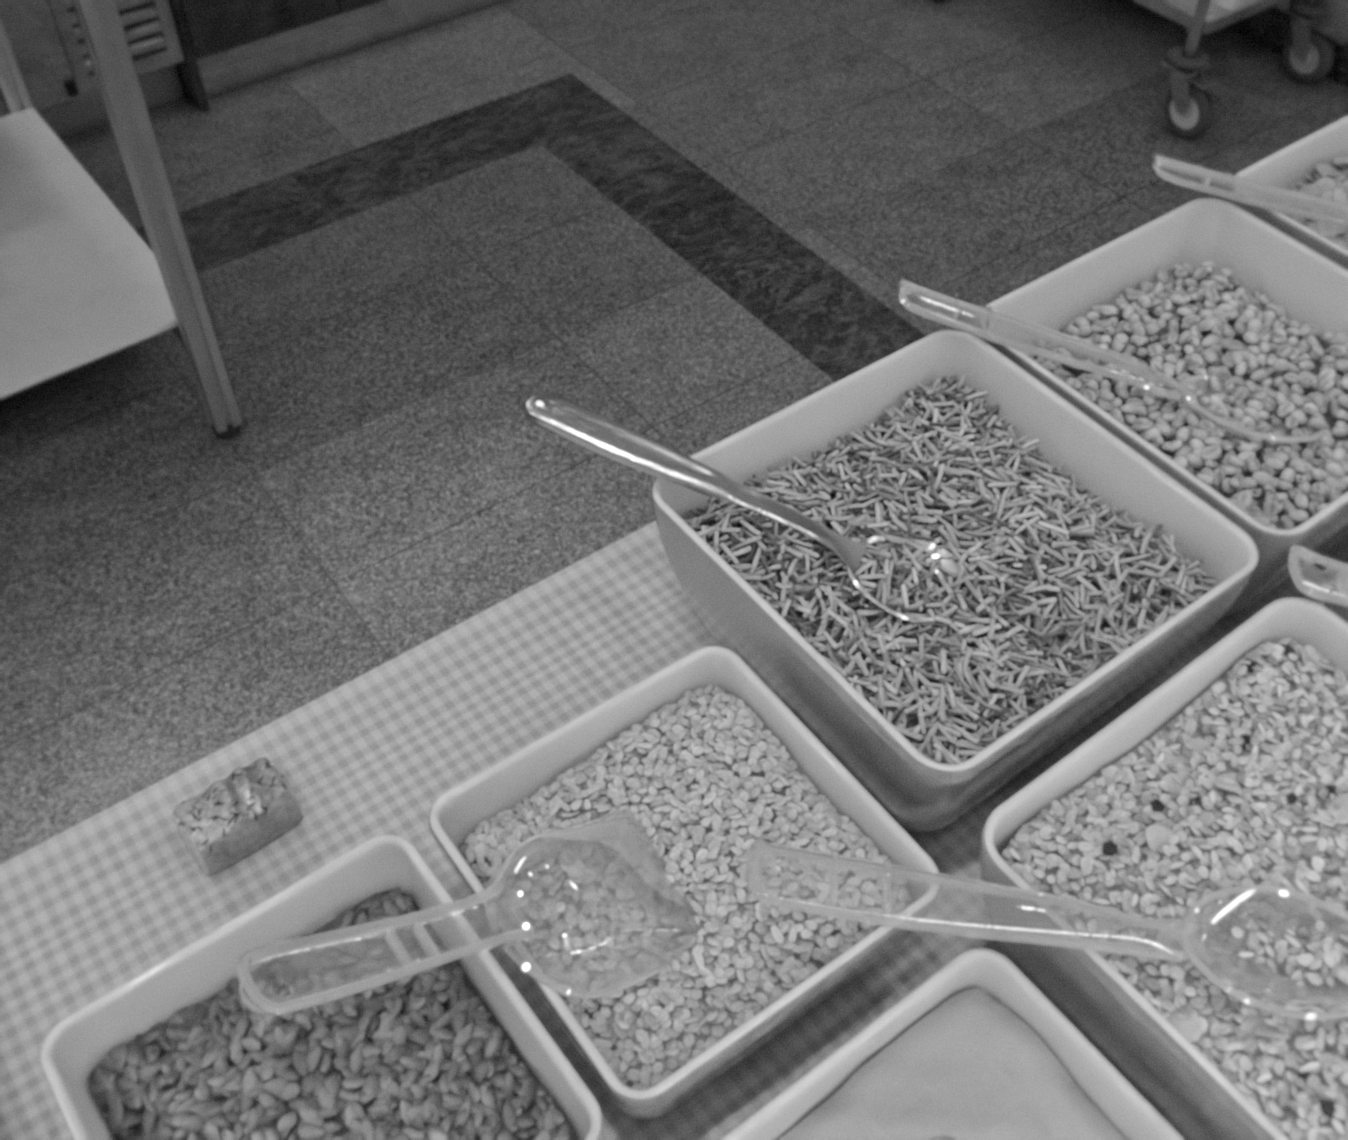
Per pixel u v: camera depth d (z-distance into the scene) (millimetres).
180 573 2127
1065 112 3072
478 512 2218
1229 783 694
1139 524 838
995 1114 610
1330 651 756
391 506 2227
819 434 889
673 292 2612
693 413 2381
